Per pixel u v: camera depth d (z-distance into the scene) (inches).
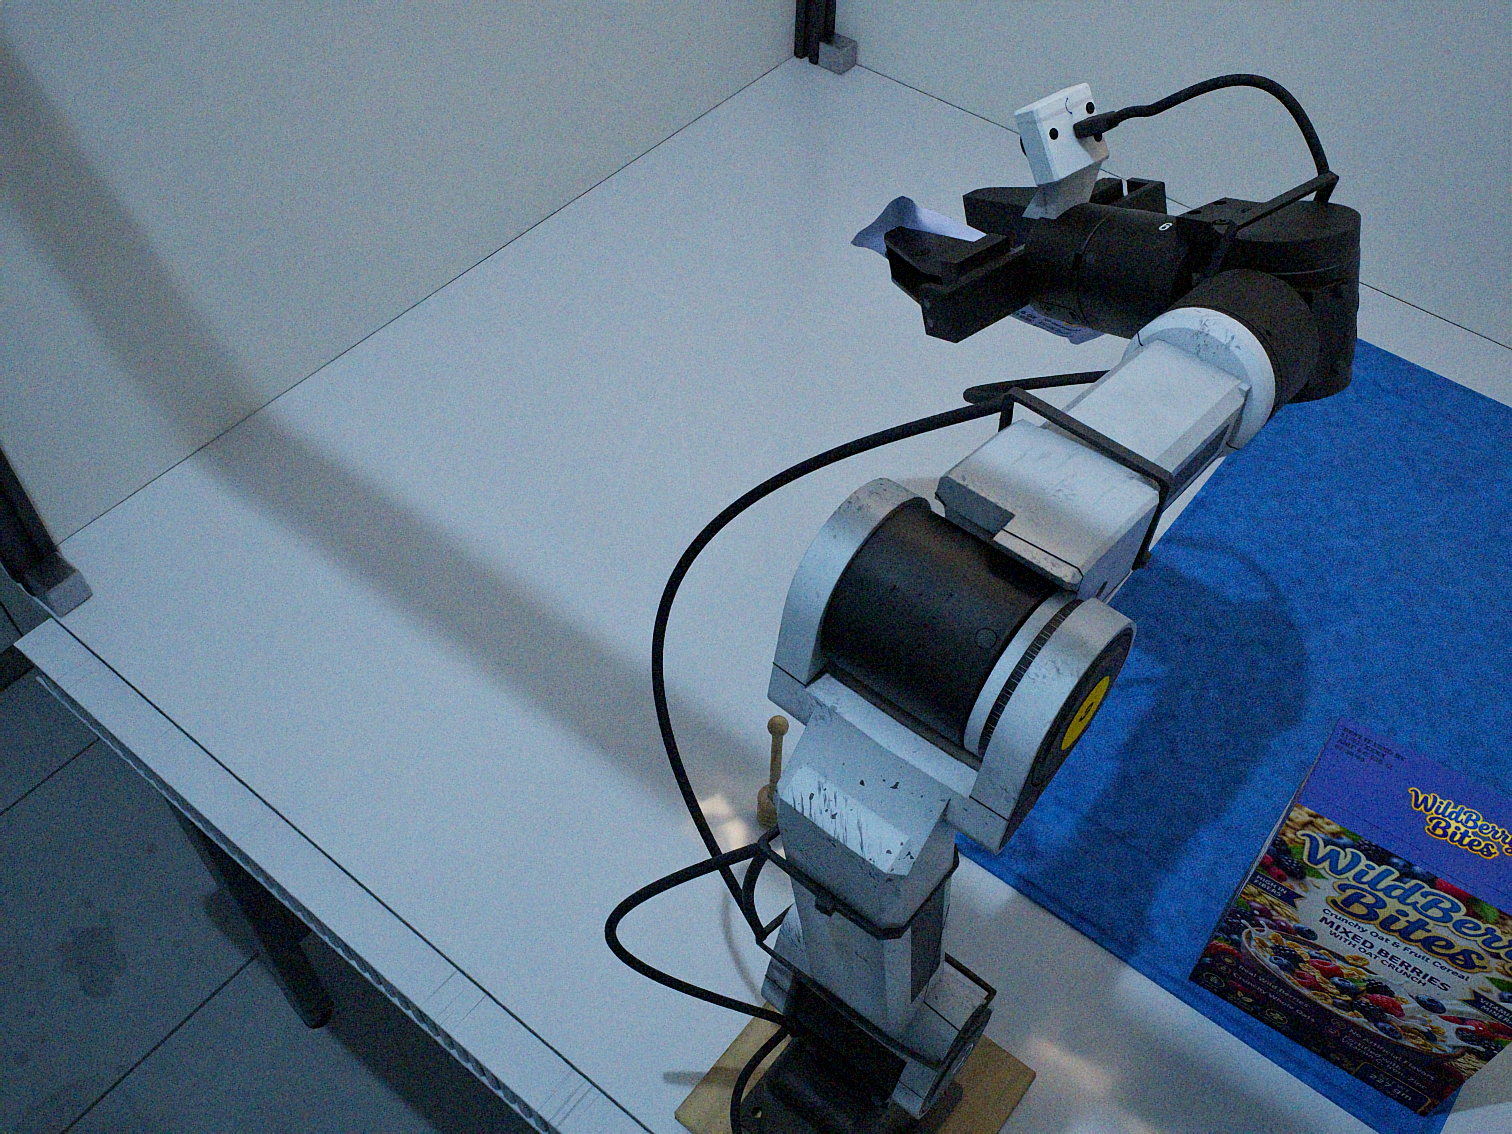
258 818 33.82
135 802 69.10
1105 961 31.80
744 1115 28.92
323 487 40.71
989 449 17.49
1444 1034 27.20
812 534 39.94
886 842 17.05
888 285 47.20
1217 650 37.39
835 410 43.24
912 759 16.94
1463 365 45.26
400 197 43.03
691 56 51.16
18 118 32.01
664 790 34.45
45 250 34.25
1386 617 38.24
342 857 33.08
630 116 50.08
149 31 33.55
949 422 18.59
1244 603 38.45
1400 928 25.93
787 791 17.61
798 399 43.52
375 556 39.07
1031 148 24.93
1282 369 20.17
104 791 69.45
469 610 37.92
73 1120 59.11
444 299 46.26
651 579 38.75
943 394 43.81
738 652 37.20
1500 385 44.68
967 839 33.58
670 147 52.16
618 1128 29.30
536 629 37.55
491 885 32.70
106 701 35.90
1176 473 18.46
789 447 42.16
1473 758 35.34
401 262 44.49
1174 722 35.87
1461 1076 27.75
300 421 42.45
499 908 32.33
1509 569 39.46
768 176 51.10
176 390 39.77
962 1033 23.49
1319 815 25.23
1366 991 27.78
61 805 68.89
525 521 40.03
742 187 50.63
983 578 16.21
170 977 63.33
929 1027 23.19
